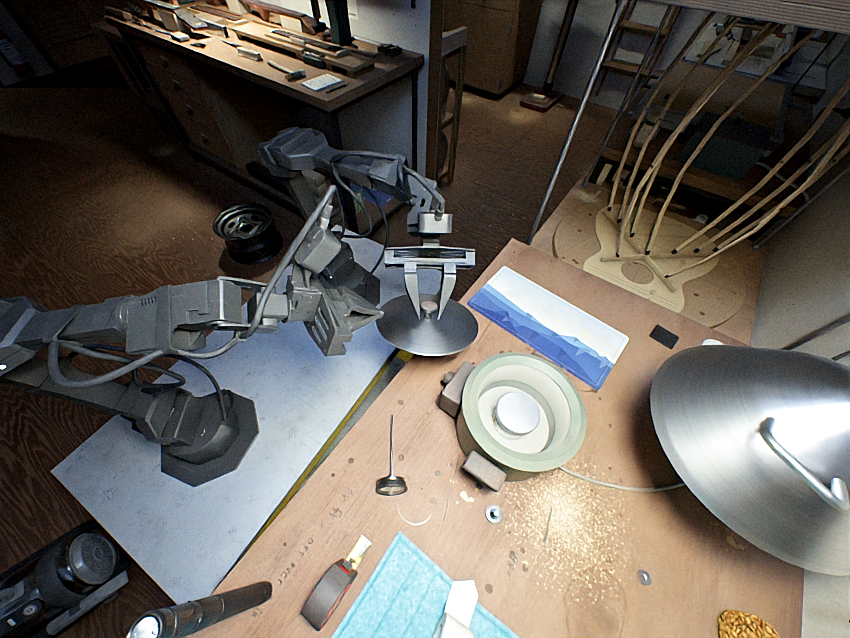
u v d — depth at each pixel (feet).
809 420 0.970
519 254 2.785
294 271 1.219
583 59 10.619
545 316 2.410
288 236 7.200
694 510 1.721
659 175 3.995
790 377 1.051
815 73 5.199
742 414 1.073
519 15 9.531
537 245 3.712
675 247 3.597
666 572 1.571
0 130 9.597
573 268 2.702
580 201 4.188
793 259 3.205
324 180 7.148
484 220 7.607
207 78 6.384
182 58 6.033
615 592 1.526
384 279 3.327
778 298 3.071
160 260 6.733
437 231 1.448
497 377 1.778
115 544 4.017
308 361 2.788
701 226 3.943
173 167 8.647
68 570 3.212
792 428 0.984
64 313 1.212
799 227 3.433
